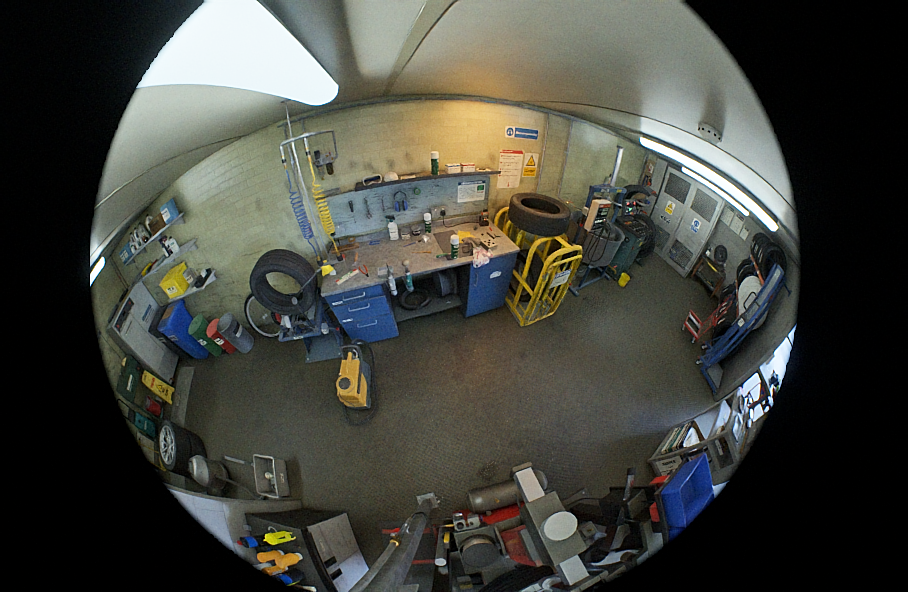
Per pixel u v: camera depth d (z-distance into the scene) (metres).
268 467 0.784
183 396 0.815
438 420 1.433
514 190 2.131
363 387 1.471
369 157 1.475
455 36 0.296
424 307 2.139
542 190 2.248
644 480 0.536
